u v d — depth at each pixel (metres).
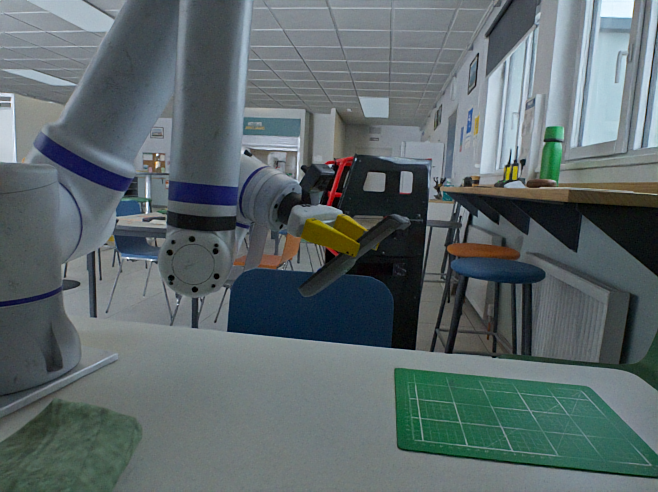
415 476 0.434
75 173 0.660
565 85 2.297
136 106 0.682
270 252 6.187
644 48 1.643
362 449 0.475
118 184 0.714
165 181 12.972
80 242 0.676
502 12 3.237
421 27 4.482
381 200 2.216
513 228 2.805
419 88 7.283
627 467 0.457
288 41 5.176
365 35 4.825
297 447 0.473
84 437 0.411
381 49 5.296
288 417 0.533
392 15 4.225
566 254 1.961
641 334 1.349
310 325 1.026
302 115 10.051
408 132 11.930
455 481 0.429
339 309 1.019
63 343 0.584
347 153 12.235
